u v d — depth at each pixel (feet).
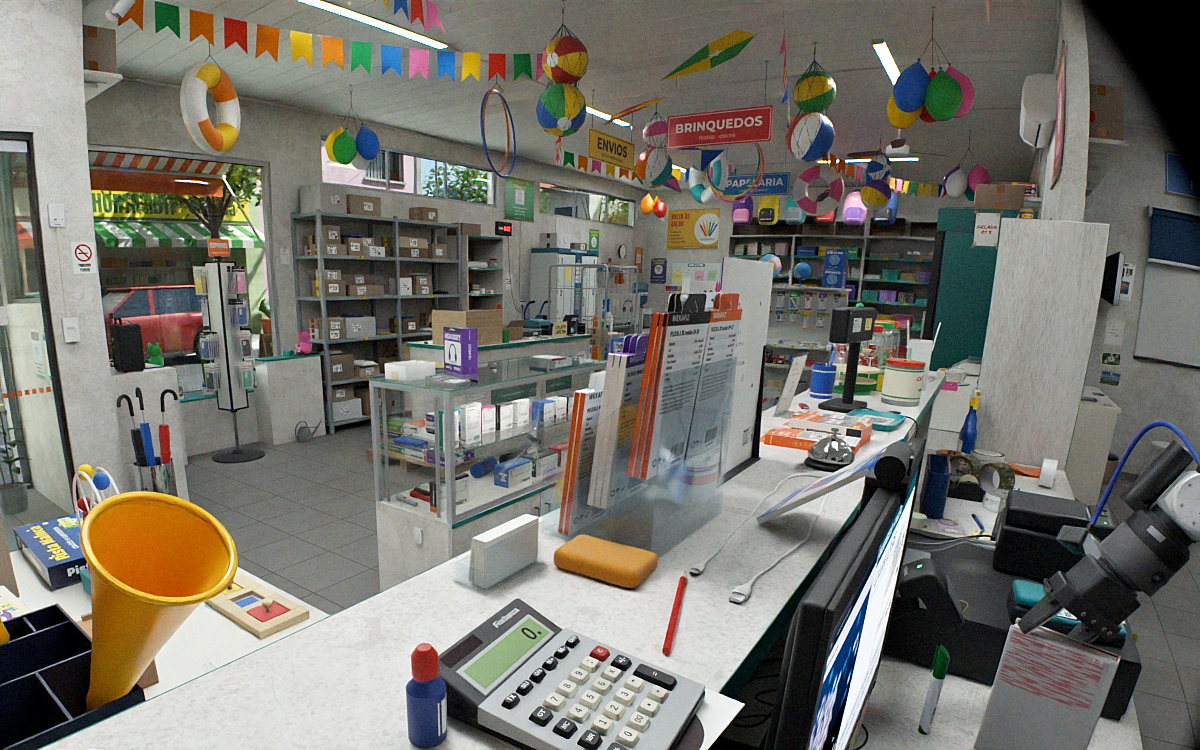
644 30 12.225
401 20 11.838
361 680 1.636
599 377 2.400
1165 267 13.974
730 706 1.538
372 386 8.493
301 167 18.587
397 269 20.513
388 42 13.033
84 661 2.339
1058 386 6.946
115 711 2.063
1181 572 10.060
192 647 3.421
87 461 10.368
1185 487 1.971
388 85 16.174
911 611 2.901
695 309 2.271
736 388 3.295
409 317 21.459
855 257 28.518
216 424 17.579
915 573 2.847
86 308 9.910
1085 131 8.125
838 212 29.629
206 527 2.032
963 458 6.431
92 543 1.774
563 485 2.508
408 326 21.507
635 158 26.017
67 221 9.403
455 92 16.906
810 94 12.231
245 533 11.920
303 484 14.821
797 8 10.630
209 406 17.320
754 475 3.422
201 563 2.034
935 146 20.242
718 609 2.010
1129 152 13.876
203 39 12.252
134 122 14.653
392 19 11.775
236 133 12.925
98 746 1.349
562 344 19.156
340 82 15.789
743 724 2.967
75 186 9.379
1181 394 14.388
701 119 14.798
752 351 3.401
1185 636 7.971
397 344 21.792
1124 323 15.007
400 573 9.005
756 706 3.096
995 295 7.065
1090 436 12.108
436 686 1.376
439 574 2.234
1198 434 14.251
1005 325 7.104
